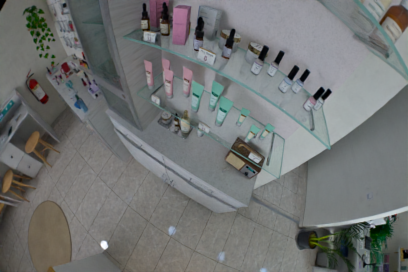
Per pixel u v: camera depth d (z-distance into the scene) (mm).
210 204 1093
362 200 784
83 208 1021
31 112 665
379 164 701
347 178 1092
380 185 628
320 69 314
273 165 837
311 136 531
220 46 349
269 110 546
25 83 532
